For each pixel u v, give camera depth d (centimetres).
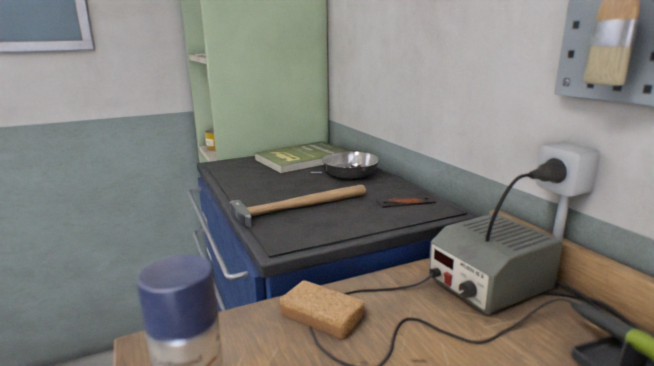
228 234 91.4
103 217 174.7
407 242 80.8
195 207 109.2
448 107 93.4
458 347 57.2
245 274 77.9
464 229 70.1
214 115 134.4
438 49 93.5
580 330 59.8
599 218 65.9
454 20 87.7
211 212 110.7
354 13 123.9
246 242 78.4
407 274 74.9
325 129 151.1
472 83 85.8
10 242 163.9
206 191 115.8
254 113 139.3
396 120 112.6
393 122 114.0
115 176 171.8
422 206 91.1
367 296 68.8
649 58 54.0
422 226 82.6
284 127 144.8
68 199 167.5
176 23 164.3
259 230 81.6
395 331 59.9
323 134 151.4
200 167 124.6
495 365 53.9
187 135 178.3
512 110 77.8
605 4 53.7
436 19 92.6
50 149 160.0
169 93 170.7
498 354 55.7
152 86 167.5
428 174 103.5
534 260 63.8
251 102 137.8
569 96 67.3
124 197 175.6
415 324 61.9
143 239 183.8
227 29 128.4
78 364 184.0
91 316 184.8
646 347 47.9
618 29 52.6
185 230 190.1
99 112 162.8
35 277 171.2
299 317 62.4
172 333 36.4
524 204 78.6
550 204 73.5
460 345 57.5
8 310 170.8
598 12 54.9
